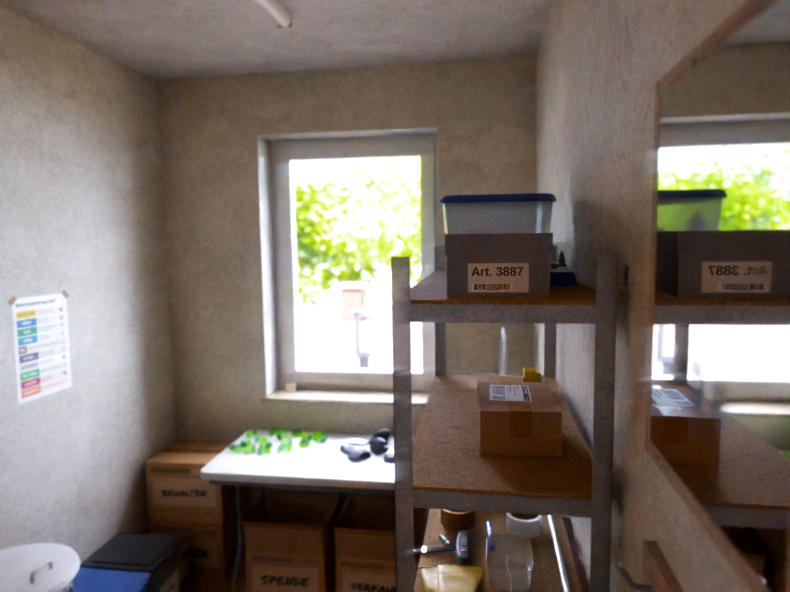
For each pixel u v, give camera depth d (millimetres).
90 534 2692
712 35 587
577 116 1578
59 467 2496
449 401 1658
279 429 3327
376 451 2889
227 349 3325
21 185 2290
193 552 3071
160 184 3264
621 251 1059
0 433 2193
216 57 2851
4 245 2210
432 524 1673
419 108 3021
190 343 3357
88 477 2678
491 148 2986
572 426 1429
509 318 1040
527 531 1587
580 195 1525
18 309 2275
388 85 3033
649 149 877
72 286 2572
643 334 909
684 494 668
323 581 2806
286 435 3130
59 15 2290
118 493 2896
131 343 3000
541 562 1472
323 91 3088
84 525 2651
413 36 2589
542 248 1064
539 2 2228
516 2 2225
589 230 1390
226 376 3344
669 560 778
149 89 3156
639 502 931
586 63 1436
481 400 1321
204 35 2539
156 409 3228
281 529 2790
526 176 2974
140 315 3077
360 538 2733
